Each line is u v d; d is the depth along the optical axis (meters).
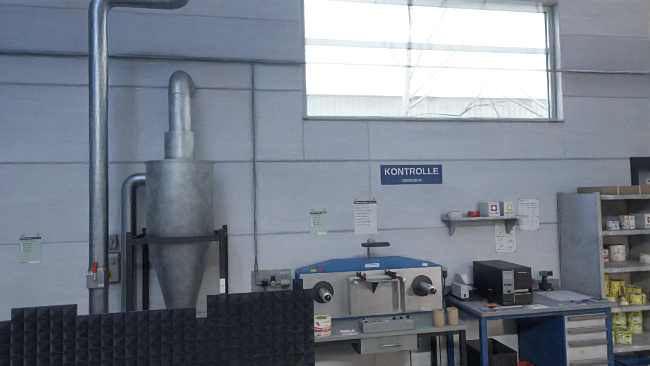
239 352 2.042
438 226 4.068
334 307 3.598
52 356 1.892
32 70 3.489
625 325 4.156
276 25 3.869
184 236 3.074
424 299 3.746
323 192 3.880
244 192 3.752
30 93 3.479
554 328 3.644
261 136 3.801
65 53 3.499
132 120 3.610
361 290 3.647
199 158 3.696
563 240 4.251
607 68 4.485
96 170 2.978
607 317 3.618
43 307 1.902
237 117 3.770
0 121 3.431
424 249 4.032
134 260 3.348
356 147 3.955
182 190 3.085
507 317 3.452
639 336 4.090
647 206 4.206
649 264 3.977
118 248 3.547
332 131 3.921
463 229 4.113
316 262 3.841
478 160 4.180
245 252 3.731
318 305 3.575
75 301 3.471
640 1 4.595
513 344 4.155
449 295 3.961
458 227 4.110
